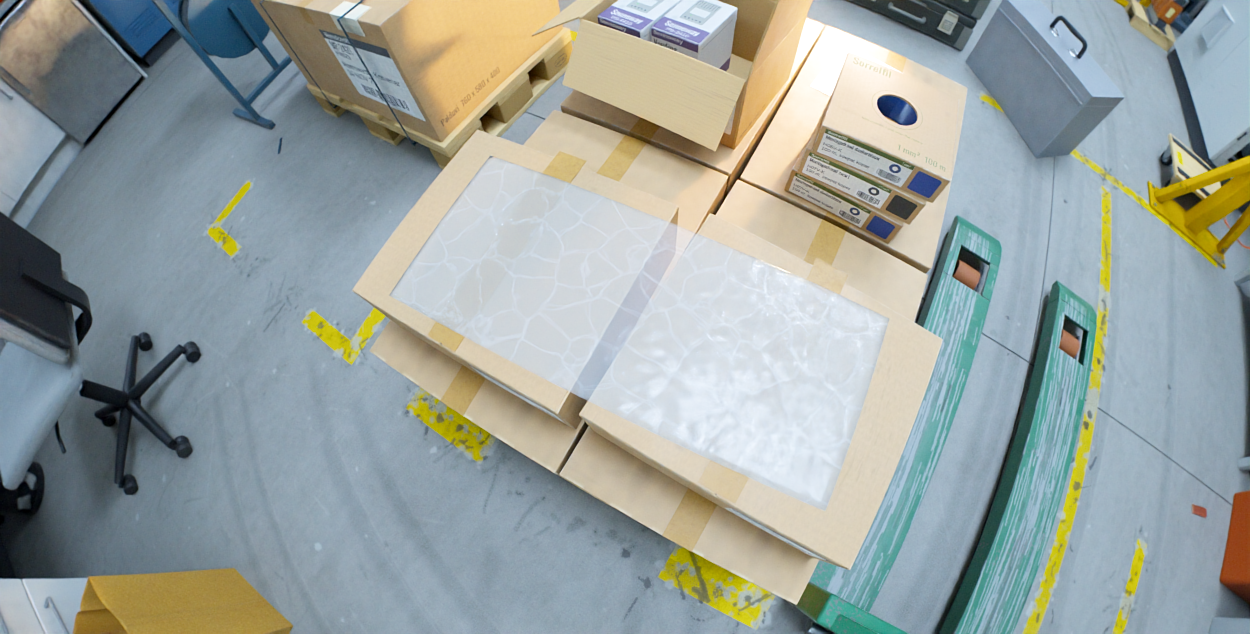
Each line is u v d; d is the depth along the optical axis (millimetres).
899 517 894
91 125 1539
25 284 550
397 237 618
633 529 980
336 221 1277
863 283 732
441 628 898
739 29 857
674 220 640
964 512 967
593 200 630
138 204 1374
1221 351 1083
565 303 577
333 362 1118
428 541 967
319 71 1182
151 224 1327
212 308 1184
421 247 611
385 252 610
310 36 999
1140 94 1556
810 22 979
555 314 573
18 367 638
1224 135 1204
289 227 1278
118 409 960
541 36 1285
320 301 1182
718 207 864
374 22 814
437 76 1037
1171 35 1703
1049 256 1210
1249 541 769
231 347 1137
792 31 728
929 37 1573
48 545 876
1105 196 1304
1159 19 1657
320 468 1020
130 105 1661
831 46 946
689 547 600
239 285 1210
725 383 540
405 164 1343
